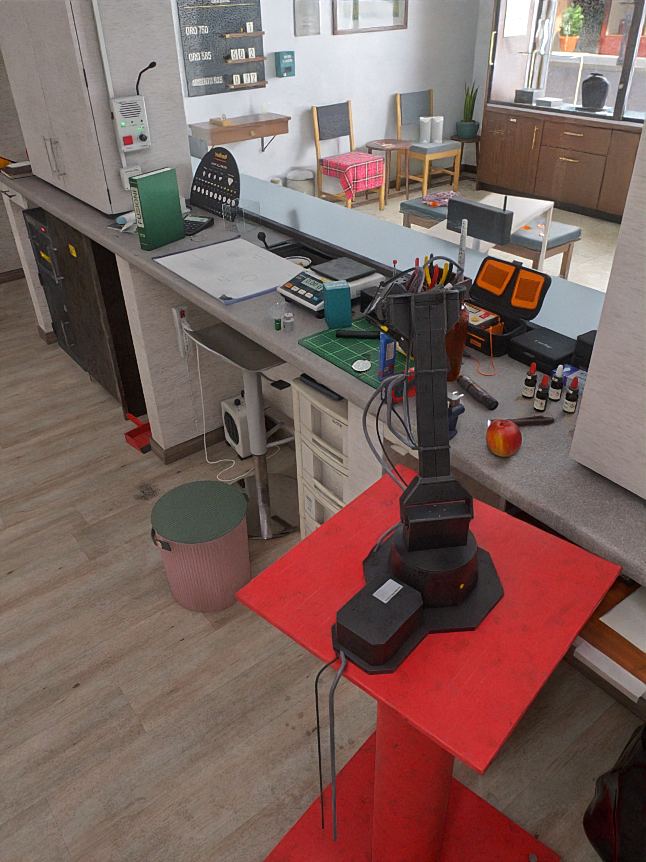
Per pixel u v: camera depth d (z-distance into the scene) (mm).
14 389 3568
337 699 1986
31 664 2117
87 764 1841
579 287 1576
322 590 1027
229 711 1963
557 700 1965
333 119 5862
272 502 2717
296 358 1664
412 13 5994
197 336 2333
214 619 2247
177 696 2009
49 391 3540
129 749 1874
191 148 3020
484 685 883
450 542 976
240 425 2872
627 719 1909
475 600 991
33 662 2123
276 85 5496
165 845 1663
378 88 6120
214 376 2937
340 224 2201
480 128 6899
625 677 1023
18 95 2985
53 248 3201
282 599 1014
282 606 1003
